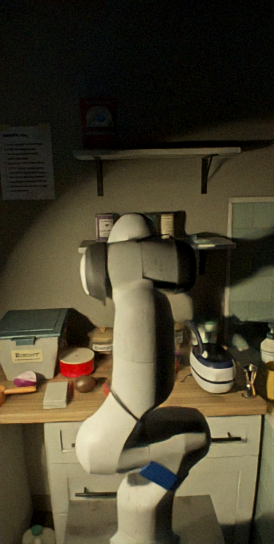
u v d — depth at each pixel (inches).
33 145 60.80
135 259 26.78
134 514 28.58
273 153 62.47
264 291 67.11
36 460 72.67
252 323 68.31
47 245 64.40
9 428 62.83
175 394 51.03
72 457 49.97
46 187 62.26
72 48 58.01
